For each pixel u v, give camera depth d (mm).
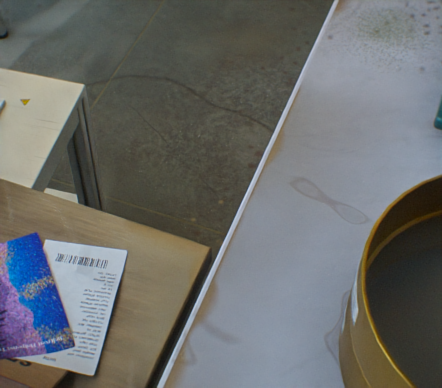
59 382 609
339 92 738
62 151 1310
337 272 614
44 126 1283
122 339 632
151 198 1786
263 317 589
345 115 720
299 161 685
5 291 656
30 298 648
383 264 601
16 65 2055
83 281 660
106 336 633
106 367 617
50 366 602
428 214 573
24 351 612
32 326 632
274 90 2005
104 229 699
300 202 657
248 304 596
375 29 794
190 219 1750
